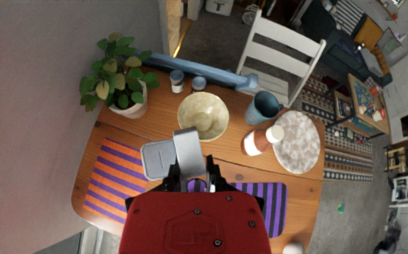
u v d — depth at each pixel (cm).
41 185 25.0
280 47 163.3
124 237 7.6
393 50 117.5
